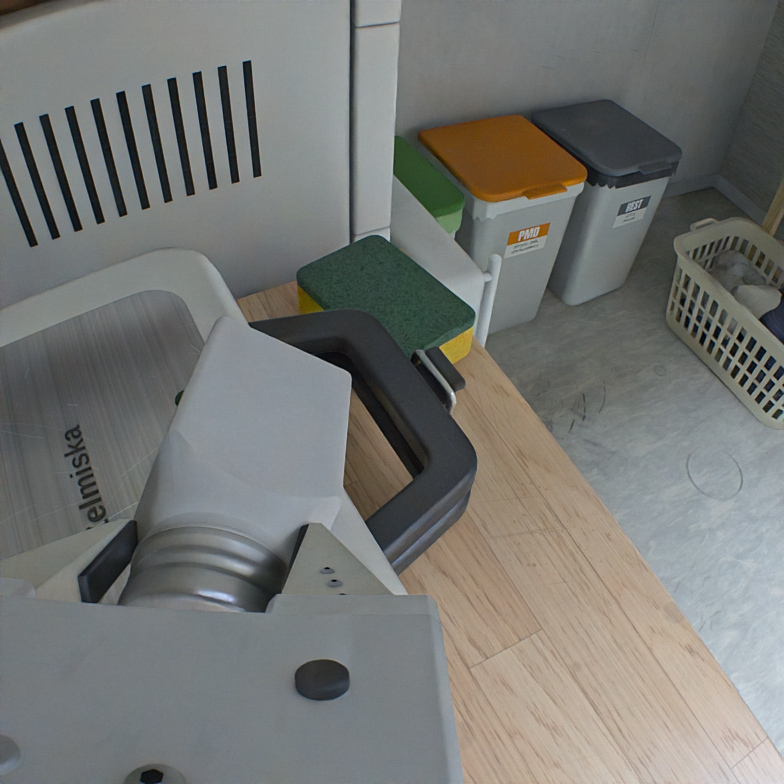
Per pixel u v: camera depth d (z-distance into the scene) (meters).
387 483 0.342
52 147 0.307
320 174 0.407
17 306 0.287
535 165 1.347
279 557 0.143
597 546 0.324
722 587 1.264
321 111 0.372
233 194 0.388
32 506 0.223
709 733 0.265
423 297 0.380
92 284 0.297
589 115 1.519
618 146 1.432
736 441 1.496
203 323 0.283
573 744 0.264
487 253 1.405
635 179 1.425
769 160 1.935
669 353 1.661
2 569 0.113
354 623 0.084
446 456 0.272
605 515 0.335
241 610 0.126
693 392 1.584
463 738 0.265
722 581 1.272
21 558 0.121
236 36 0.312
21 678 0.066
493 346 1.639
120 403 0.254
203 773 0.055
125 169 0.340
